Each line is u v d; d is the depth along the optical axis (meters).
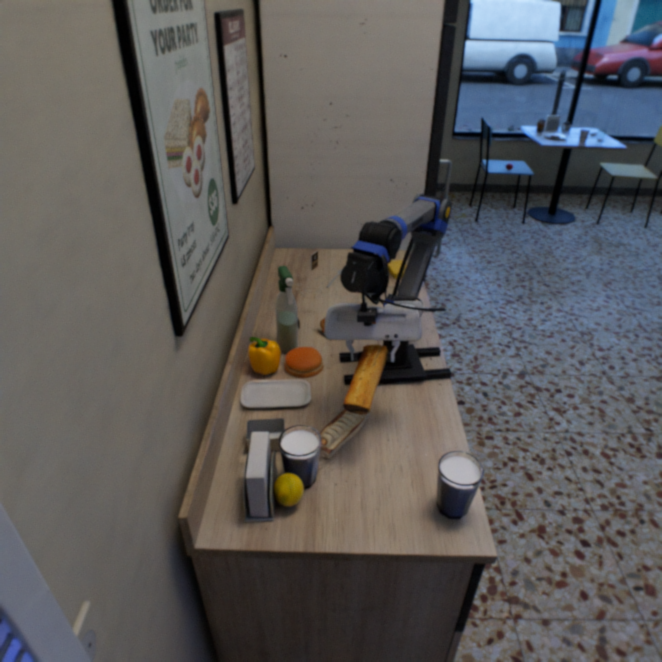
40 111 0.489
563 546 1.938
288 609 1.031
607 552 1.916
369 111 1.764
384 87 1.720
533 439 2.410
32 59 0.473
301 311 1.600
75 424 0.571
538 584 1.811
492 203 5.128
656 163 5.191
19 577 0.246
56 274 0.526
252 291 1.521
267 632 1.087
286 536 0.938
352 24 1.618
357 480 1.048
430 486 1.037
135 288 0.735
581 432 2.450
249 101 1.520
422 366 1.326
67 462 0.555
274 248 1.966
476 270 3.879
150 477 0.808
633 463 2.286
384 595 0.993
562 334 3.159
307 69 1.695
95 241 0.610
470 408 2.589
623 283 3.729
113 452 0.671
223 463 1.083
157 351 0.831
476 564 0.928
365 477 1.055
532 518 2.044
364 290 0.992
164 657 0.884
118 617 0.691
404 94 1.731
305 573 0.956
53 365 0.524
